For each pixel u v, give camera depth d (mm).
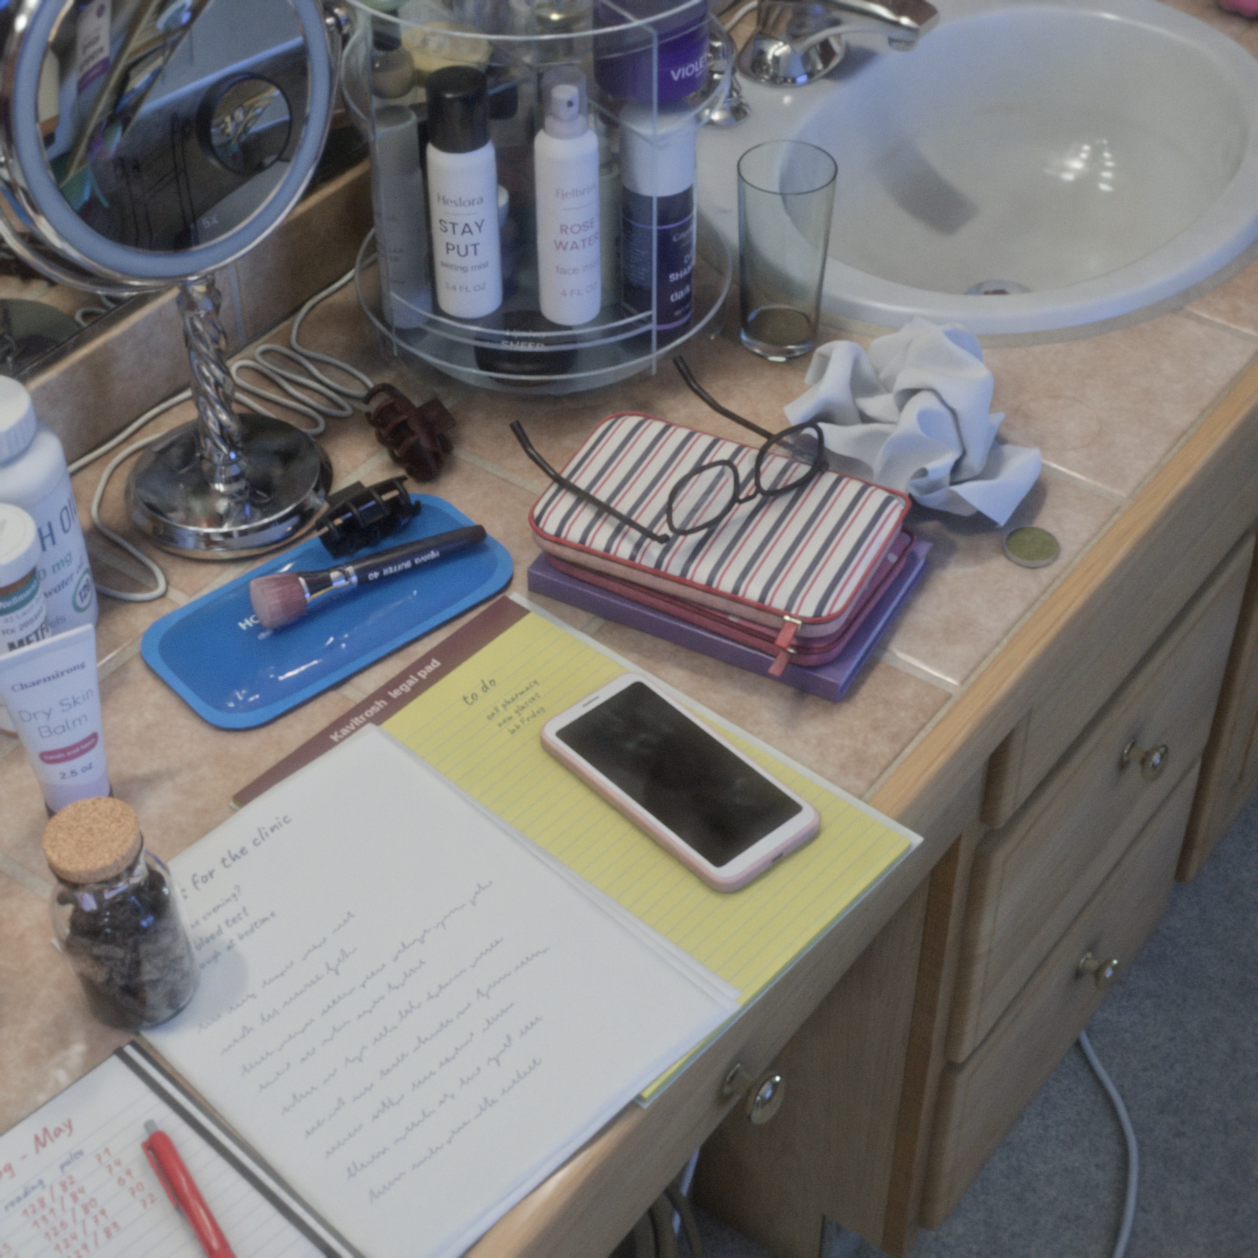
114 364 1445
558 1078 1098
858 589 1285
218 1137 1061
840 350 1423
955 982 1609
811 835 1206
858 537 1309
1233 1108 2058
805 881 1187
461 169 1374
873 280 1571
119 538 1396
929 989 1592
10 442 1228
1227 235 1607
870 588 1314
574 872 1193
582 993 1133
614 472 1353
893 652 1326
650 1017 1122
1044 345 1542
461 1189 1060
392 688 1296
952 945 1563
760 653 1300
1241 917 2220
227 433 1389
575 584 1344
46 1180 1045
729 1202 1948
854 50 1802
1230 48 1800
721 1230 1970
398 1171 1068
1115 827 1734
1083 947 1815
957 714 1284
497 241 1426
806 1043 1730
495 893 1182
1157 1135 2038
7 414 1229
